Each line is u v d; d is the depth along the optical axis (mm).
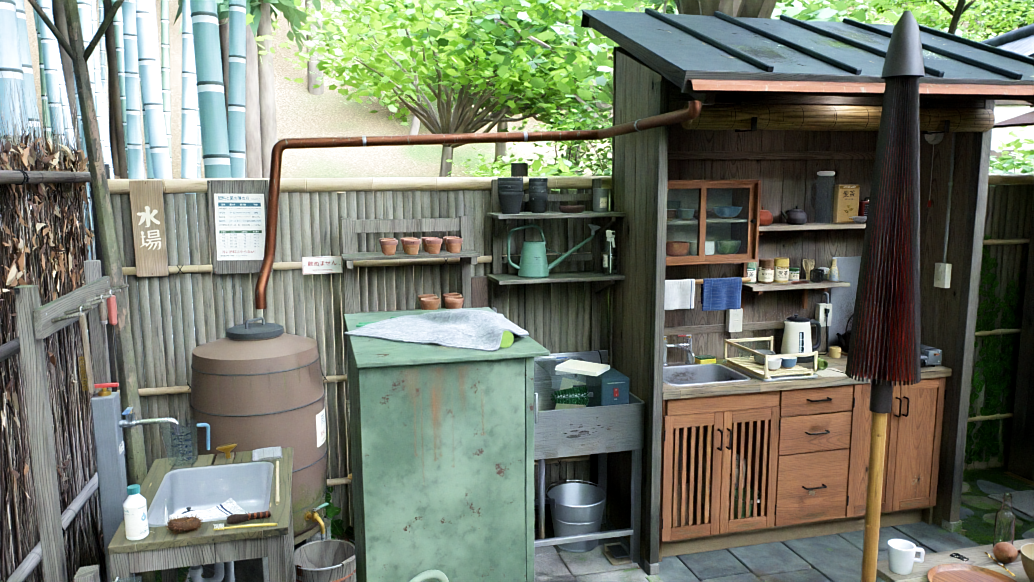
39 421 2155
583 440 3534
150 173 7919
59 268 2968
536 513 4160
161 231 3461
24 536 2606
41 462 2171
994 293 4715
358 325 2039
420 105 13001
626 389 3727
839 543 3897
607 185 3971
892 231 2281
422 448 1732
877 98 3538
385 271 3779
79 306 2406
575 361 3768
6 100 3913
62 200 3034
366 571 1742
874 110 3419
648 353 3578
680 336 4035
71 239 3191
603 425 3548
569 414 3498
